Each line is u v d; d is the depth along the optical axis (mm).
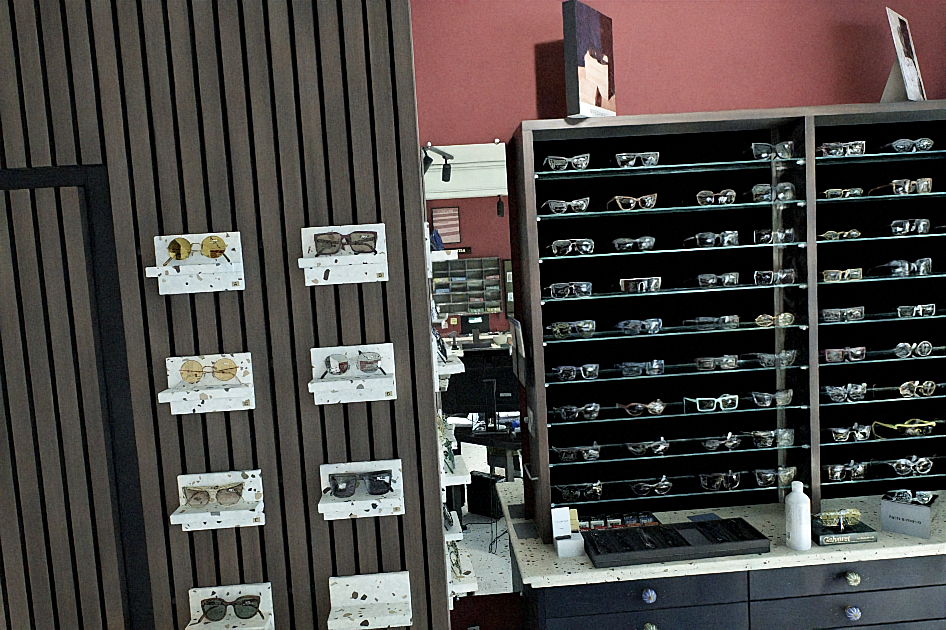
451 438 1930
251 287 1479
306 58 1446
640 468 2437
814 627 2117
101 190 1469
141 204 1453
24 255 1449
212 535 1524
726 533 2185
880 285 2428
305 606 1543
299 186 1467
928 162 2400
